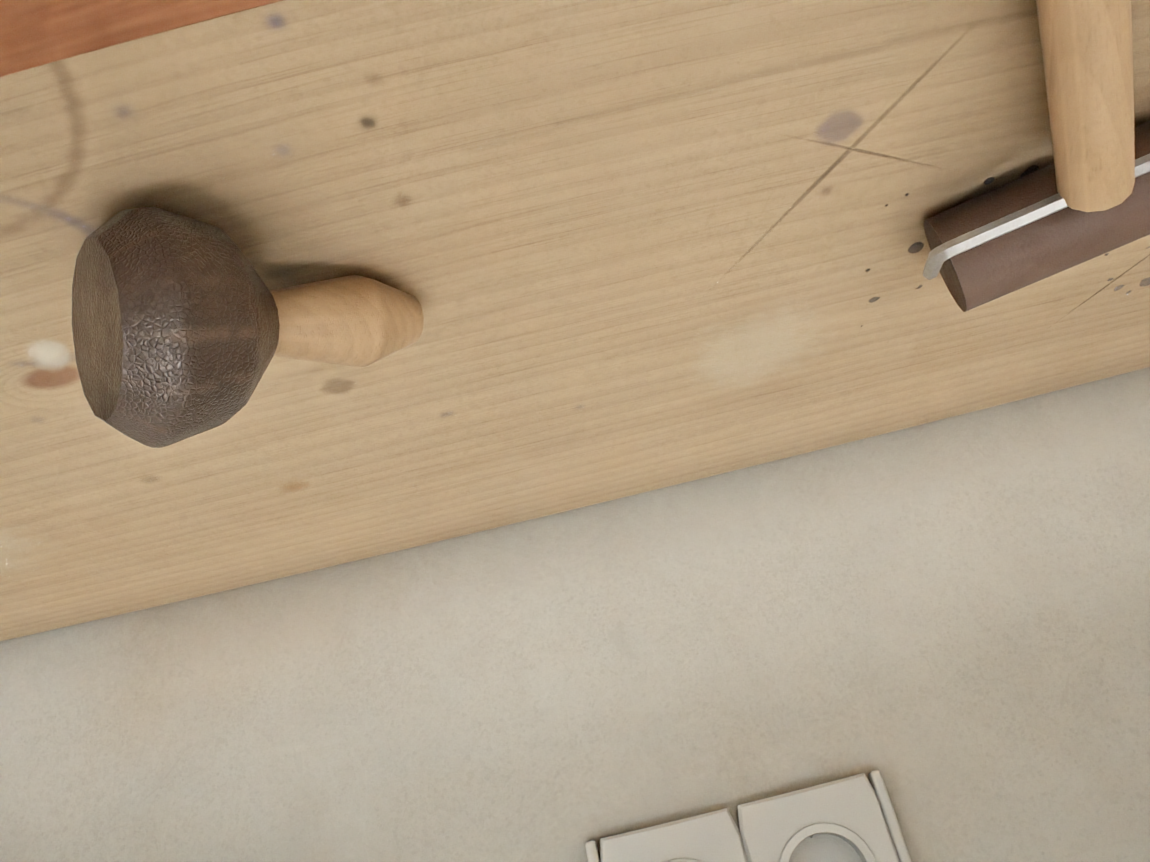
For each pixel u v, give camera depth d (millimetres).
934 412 503
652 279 335
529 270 315
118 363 221
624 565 499
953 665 451
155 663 499
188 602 516
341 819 447
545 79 243
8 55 198
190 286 221
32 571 437
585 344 364
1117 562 467
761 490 512
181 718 481
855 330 401
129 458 365
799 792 421
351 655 490
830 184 308
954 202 332
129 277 218
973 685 445
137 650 504
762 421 464
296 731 472
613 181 284
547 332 351
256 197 257
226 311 229
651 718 456
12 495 370
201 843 447
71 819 459
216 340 227
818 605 475
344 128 242
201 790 461
